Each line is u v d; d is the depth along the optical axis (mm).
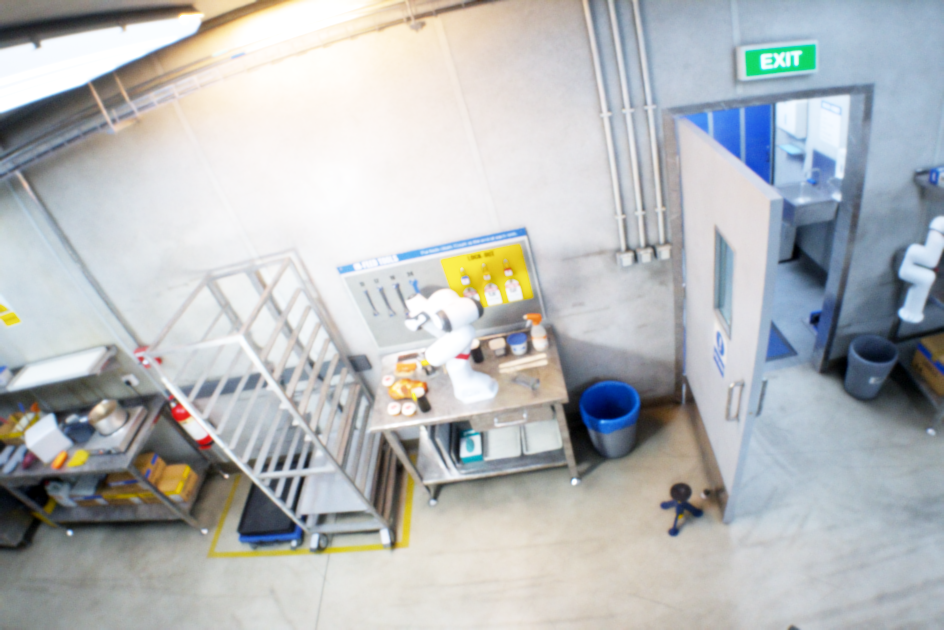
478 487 3138
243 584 2805
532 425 3132
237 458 2403
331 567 2828
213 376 3050
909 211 2443
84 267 2501
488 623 2374
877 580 2010
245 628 2540
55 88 1214
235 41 1858
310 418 3311
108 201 2267
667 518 2659
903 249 2596
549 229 2494
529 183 2339
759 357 1740
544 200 2395
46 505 3327
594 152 2249
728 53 1955
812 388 3132
